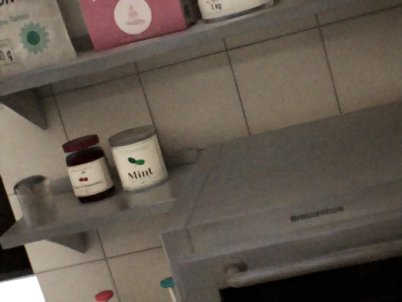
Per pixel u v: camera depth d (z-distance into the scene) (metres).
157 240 2.038
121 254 2.059
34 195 1.766
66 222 1.755
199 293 1.363
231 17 1.666
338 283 1.867
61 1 1.925
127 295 2.083
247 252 1.335
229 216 1.364
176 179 1.851
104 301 1.935
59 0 1.925
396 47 1.855
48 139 2.010
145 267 2.059
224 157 1.748
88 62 1.661
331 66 1.883
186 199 1.523
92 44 1.925
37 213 1.773
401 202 1.321
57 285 2.101
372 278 1.854
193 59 1.918
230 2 1.658
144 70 1.939
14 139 2.021
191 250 1.386
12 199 2.060
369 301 1.423
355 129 1.678
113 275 2.075
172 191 1.764
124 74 1.947
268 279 1.277
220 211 1.399
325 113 1.910
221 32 1.614
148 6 1.726
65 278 2.094
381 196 1.322
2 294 2.269
